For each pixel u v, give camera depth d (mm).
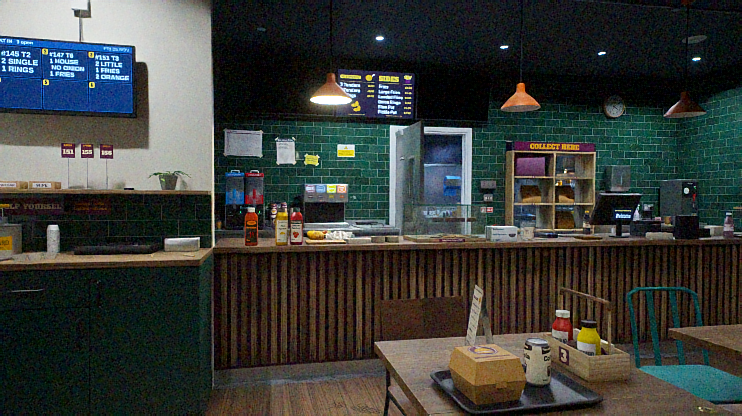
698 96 6523
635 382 1307
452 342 1646
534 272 3627
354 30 4767
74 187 2928
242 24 4625
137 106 2988
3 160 2850
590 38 5016
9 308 2359
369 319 3370
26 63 2783
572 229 6418
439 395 1206
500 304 3594
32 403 2391
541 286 3652
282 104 5617
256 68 5494
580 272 3712
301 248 3216
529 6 4177
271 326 3233
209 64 3067
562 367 1413
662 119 6789
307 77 5624
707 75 6397
